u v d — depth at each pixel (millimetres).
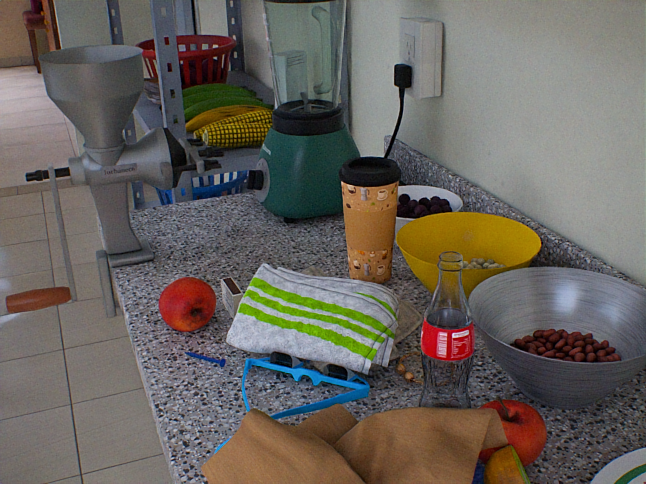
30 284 3057
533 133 1048
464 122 1215
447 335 731
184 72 2069
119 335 2681
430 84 1246
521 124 1071
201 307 939
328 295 904
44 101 5853
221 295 1042
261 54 2207
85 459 2091
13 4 6950
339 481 621
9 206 3849
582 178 967
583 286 874
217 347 922
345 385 828
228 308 995
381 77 1474
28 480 2021
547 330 862
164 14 3690
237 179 2219
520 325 873
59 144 4806
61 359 2550
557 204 1025
